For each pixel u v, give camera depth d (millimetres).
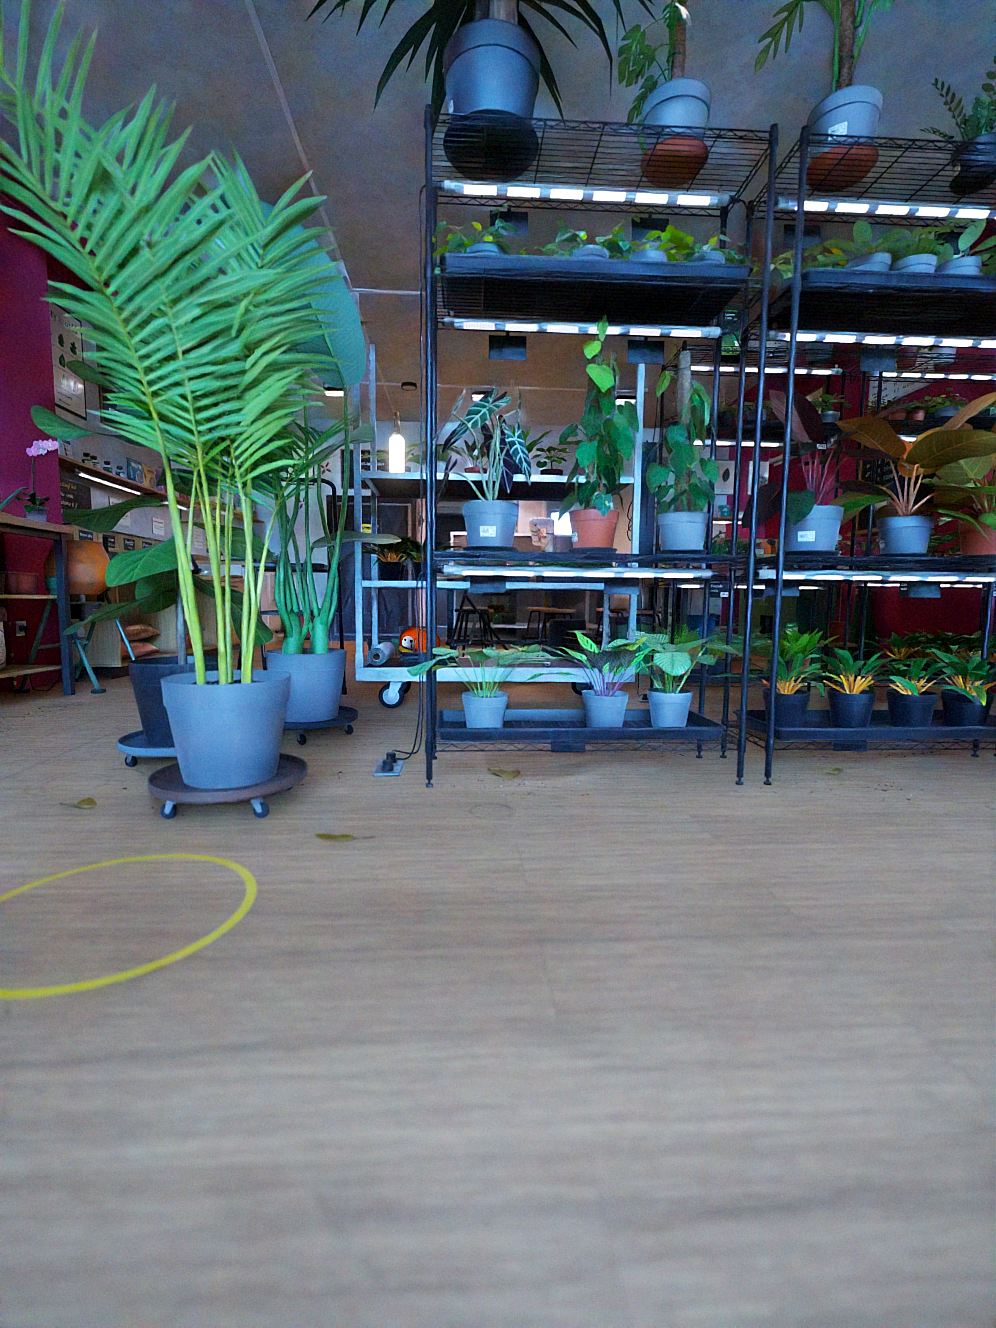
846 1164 582
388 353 5796
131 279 1214
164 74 2726
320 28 2498
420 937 965
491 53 1572
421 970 880
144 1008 792
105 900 1072
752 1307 463
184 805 1565
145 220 1121
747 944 955
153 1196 544
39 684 3571
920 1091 670
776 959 916
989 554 1873
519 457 1717
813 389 5710
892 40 2525
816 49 2570
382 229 3852
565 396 6963
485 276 1603
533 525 6870
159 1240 507
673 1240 511
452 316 1825
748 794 1703
